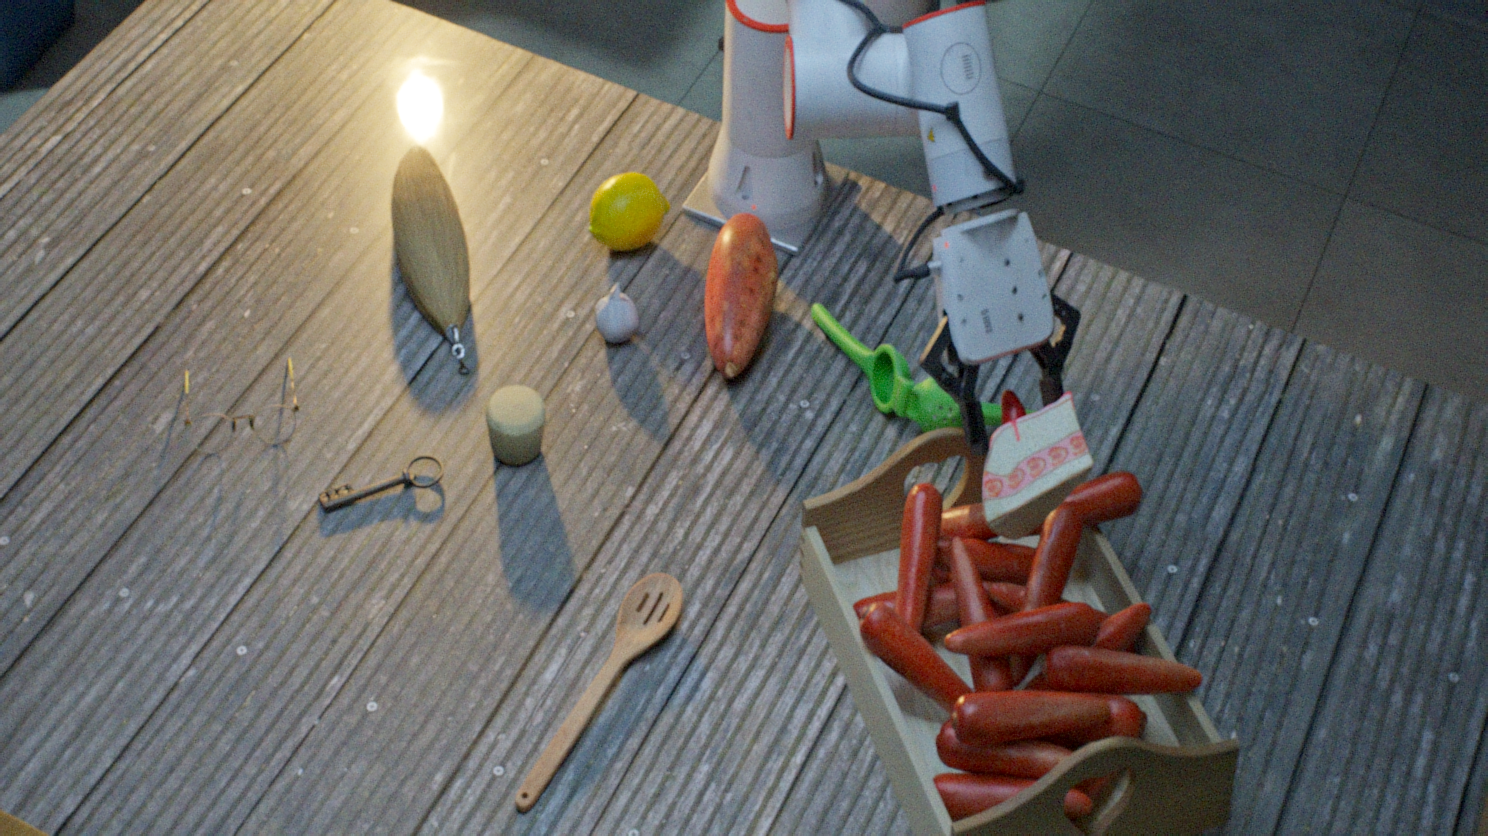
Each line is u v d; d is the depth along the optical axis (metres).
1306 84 4.737
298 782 2.381
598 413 2.766
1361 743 2.462
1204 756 2.325
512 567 2.593
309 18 3.295
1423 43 4.849
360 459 2.700
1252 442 2.769
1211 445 2.764
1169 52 4.797
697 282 2.934
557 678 2.486
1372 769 2.439
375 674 2.481
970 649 2.394
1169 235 4.392
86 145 3.081
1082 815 2.314
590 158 3.098
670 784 2.395
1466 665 2.541
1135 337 2.891
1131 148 4.571
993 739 2.313
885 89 2.338
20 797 2.356
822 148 4.538
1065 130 4.604
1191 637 2.556
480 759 2.409
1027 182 4.487
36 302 2.867
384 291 2.902
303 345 2.830
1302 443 2.771
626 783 2.394
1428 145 4.610
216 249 2.946
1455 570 2.638
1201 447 2.761
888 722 2.388
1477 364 4.172
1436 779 2.433
